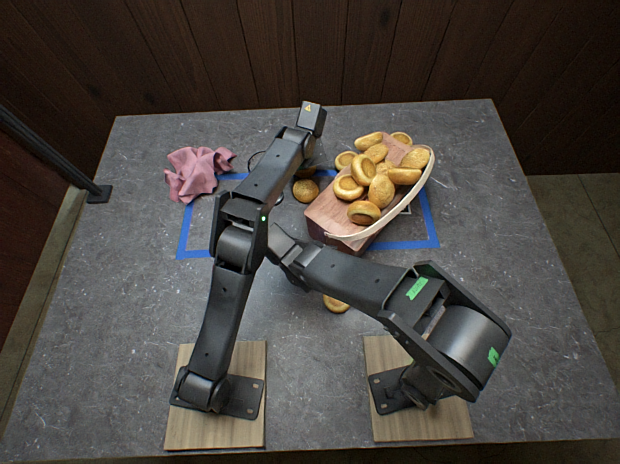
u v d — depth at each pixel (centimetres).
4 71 119.2
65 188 192.5
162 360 67.6
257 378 63.8
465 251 77.4
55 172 185.4
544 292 72.2
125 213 85.1
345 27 106.5
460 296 30.2
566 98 136.4
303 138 57.6
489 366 27.9
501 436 59.7
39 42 109.2
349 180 67.7
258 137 96.6
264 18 103.3
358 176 62.9
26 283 164.9
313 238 78.7
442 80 126.6
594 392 62.7
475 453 127.6
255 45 111.7
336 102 135.9
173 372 66.4
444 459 127.0
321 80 125.5
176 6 99.5
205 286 75.0
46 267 170.7
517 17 104.6
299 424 61.5
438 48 114.1
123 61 116.3
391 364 64.4
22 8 99.1
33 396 65.0
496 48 114.5
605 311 152.1
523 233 79.2
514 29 108.2
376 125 97.6
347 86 128.4
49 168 181.3
